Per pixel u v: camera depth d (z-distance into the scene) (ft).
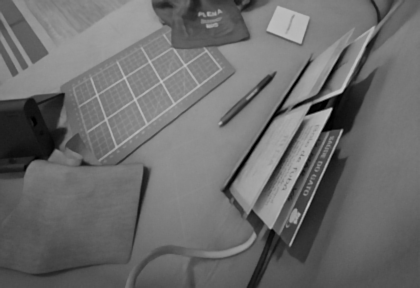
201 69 1.378
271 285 0.705
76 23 4.803
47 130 1.086
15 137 1.017
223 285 0.828
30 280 0.843
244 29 1.521
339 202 0.595
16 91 1.317
